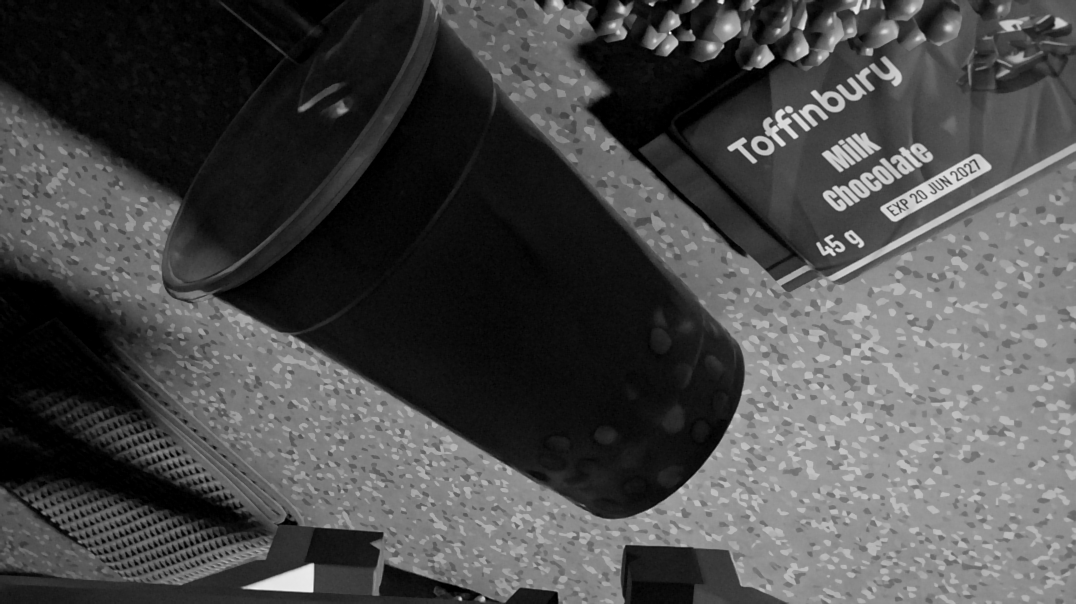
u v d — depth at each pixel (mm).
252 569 235
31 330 591
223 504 615
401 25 412
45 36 507
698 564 249
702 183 448
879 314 465
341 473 599
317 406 578
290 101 441
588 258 427
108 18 493
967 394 473
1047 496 488
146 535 648
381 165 392
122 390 591
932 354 468
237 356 576
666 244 475
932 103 399
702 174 446
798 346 483
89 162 537
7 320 593
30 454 640
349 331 416
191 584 227
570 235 424
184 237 439
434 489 586
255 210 411
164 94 506
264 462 610
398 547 616
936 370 471
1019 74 386
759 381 498
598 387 433
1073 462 476
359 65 416
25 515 692
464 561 607
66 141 535
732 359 460
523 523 581
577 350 427
